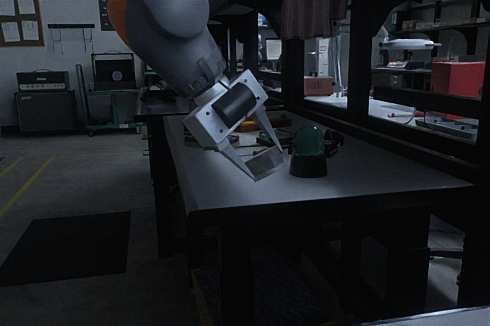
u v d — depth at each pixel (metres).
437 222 2.717
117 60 6.026
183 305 1.873
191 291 1.970
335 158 1.077
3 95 6.174
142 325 1.739
